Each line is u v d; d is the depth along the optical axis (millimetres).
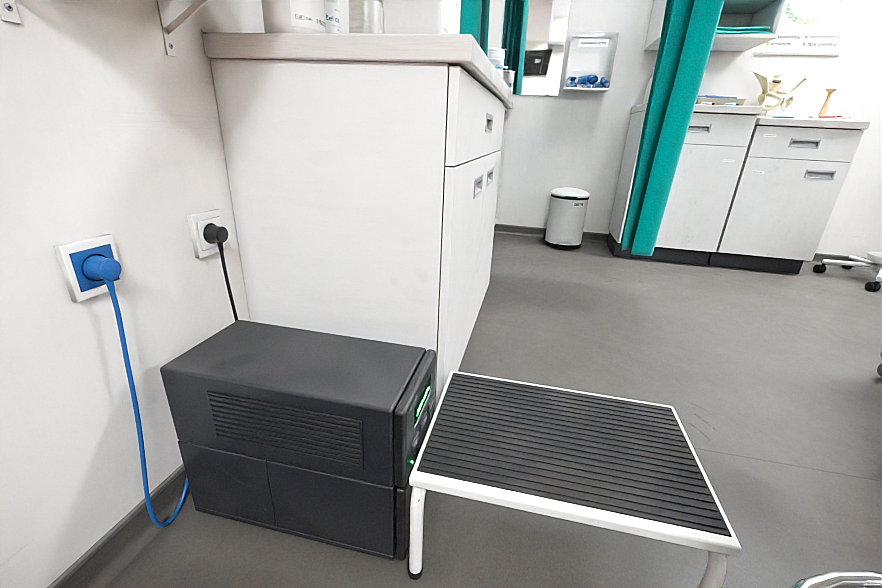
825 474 939
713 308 1852
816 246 2292
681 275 2288
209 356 684
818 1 2208
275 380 629
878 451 1020
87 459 610
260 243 856
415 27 733
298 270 860
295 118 744
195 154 735
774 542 772
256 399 625
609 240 2781
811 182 2188
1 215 477
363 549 701
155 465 732
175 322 737
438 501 821
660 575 703
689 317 1744
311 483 668
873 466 970
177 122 691
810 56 2300
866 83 2290
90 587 633
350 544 703
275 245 850
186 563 684
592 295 1933
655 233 1658
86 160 559
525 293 1916
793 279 2317
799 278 2340
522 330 1554
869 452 1015
